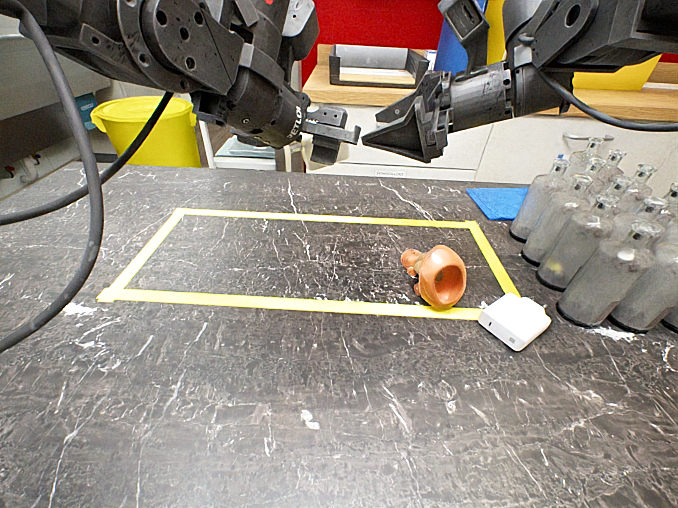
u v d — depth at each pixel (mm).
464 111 322
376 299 460
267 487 275
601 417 336
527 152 852
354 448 302
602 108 768
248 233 579
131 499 264
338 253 543
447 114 315
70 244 531
